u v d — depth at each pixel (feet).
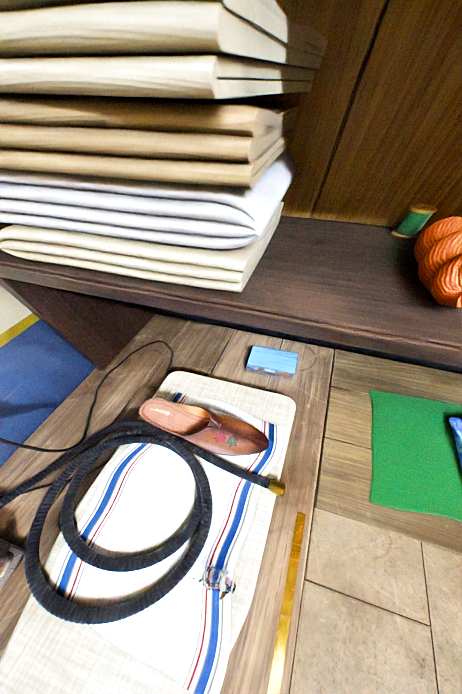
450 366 2.091
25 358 1.493
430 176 1.011
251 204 0.598
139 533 1.180
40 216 0.805
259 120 0.458
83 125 0.507
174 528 1.195
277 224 1.214
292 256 1.013
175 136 0.477
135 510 1.244
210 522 1.159
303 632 2.772
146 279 0.887
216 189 0.577
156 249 0.759
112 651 0.937
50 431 1.740
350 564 3.167
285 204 1.267
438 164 0.972
